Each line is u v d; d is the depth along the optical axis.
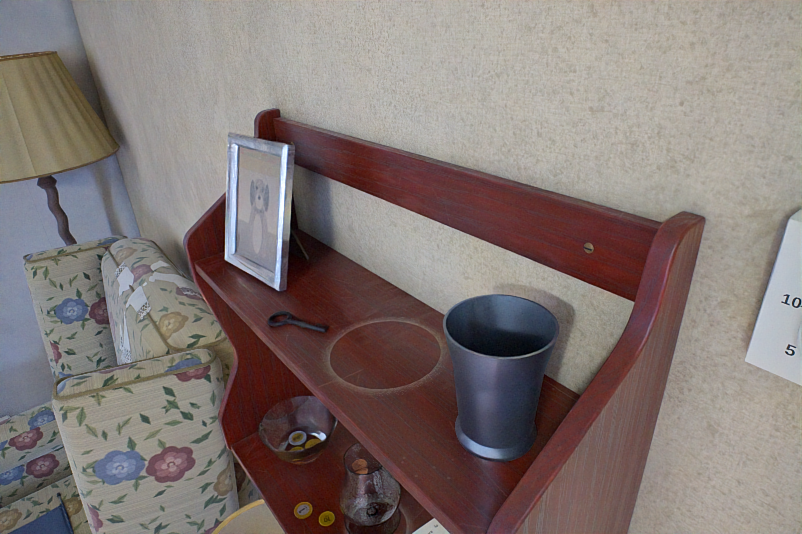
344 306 0.510
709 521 0.323
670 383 0.314
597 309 0.341
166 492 0.918
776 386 0.263
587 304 0.347
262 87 0.645
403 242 0.503
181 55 0.863
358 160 0.497
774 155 0.230
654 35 0.255
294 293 0.539
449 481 0.317
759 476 0.286
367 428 0.361
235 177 0.575
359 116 0.492
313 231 0.664
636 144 0.282
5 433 1.351
